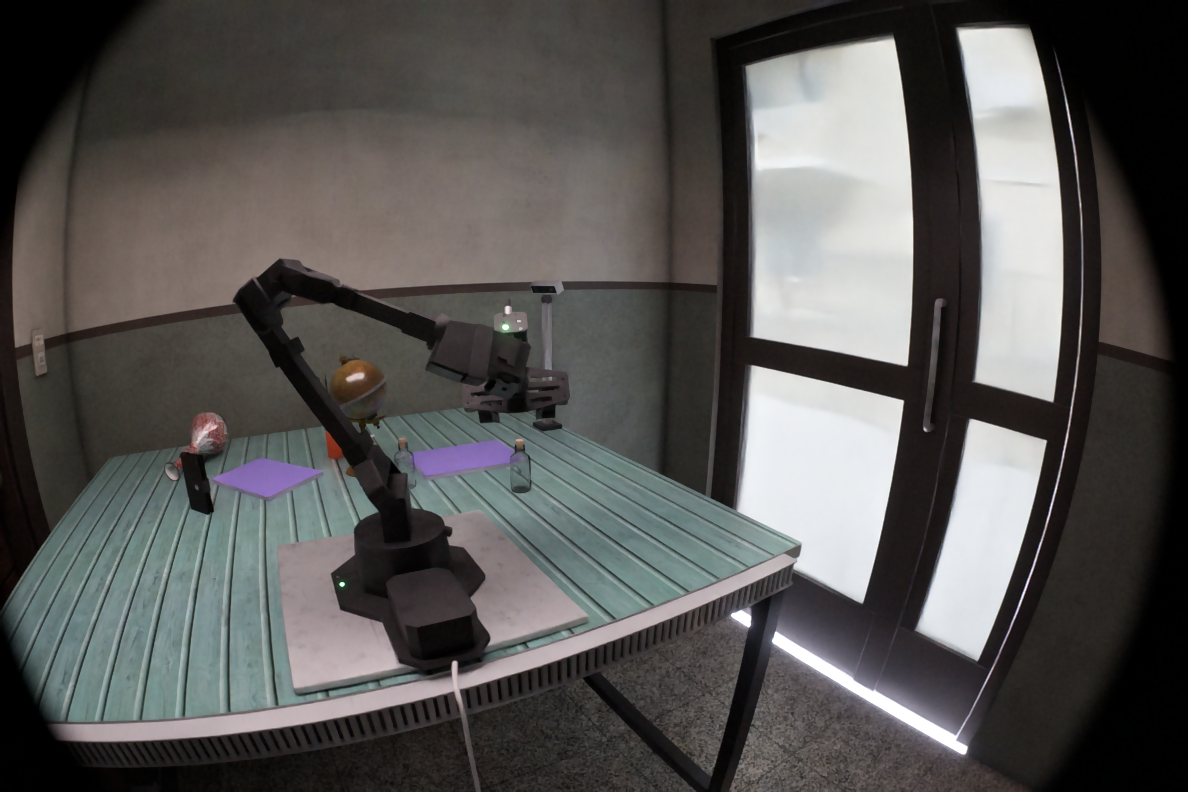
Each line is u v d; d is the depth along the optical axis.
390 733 0.496
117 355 1.208
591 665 0.614
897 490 1.441
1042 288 0.957
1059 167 0.802
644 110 1.941
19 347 0.757
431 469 1.149
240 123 1.244
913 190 1.231
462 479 1.124
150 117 1.067
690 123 1.909
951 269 1.179
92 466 1.210
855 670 1.593
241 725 0.418
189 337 1.334
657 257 2.128
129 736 0.344
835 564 1.694
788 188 1.652
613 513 0.968
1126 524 0.740
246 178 1.310
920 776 1.100
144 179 1.123
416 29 1.431
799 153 1.575
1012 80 0.841
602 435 2.182
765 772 1.270
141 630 0.517
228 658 0.513
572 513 0.969
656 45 1.891
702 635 1.977
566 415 2.077
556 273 1.923
